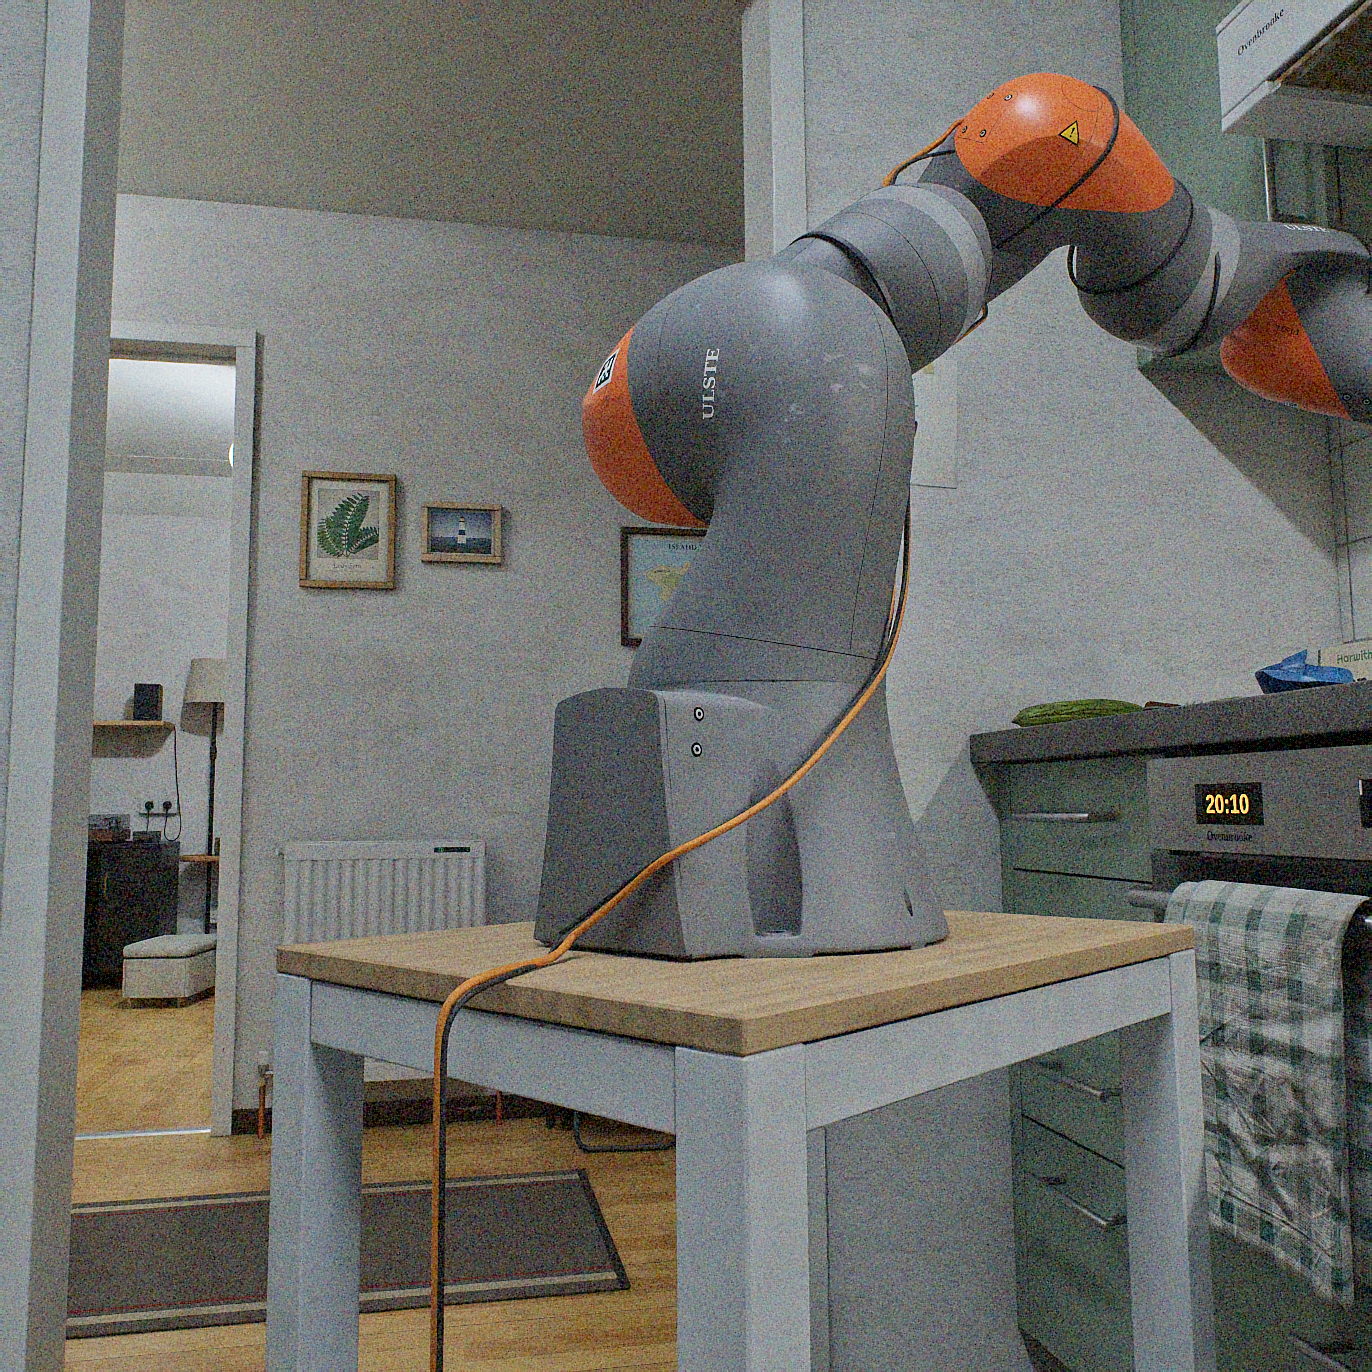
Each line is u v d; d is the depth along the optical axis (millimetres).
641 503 823
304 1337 688
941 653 1681
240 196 3224
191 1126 3086
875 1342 1559
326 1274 701
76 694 1505
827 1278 1536
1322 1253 895
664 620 749
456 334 3345
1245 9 1347
